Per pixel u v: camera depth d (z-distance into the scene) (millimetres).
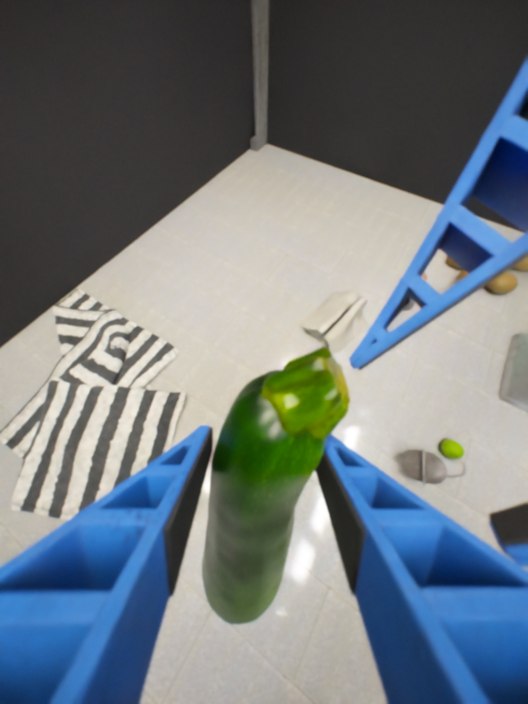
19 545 302
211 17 439
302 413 51
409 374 402
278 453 55
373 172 625
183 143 518
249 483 62
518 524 56
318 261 513
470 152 500
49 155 349
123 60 366
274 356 416
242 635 267
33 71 299
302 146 672
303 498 324
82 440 322
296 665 258
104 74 355
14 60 283
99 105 368
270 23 515
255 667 257
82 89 344
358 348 69
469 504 322
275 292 477
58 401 350
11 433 356
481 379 398
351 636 267
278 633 268
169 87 439
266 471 57
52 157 353
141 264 508
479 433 361
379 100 514
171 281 488
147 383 381
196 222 567
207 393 387
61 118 341
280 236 547
